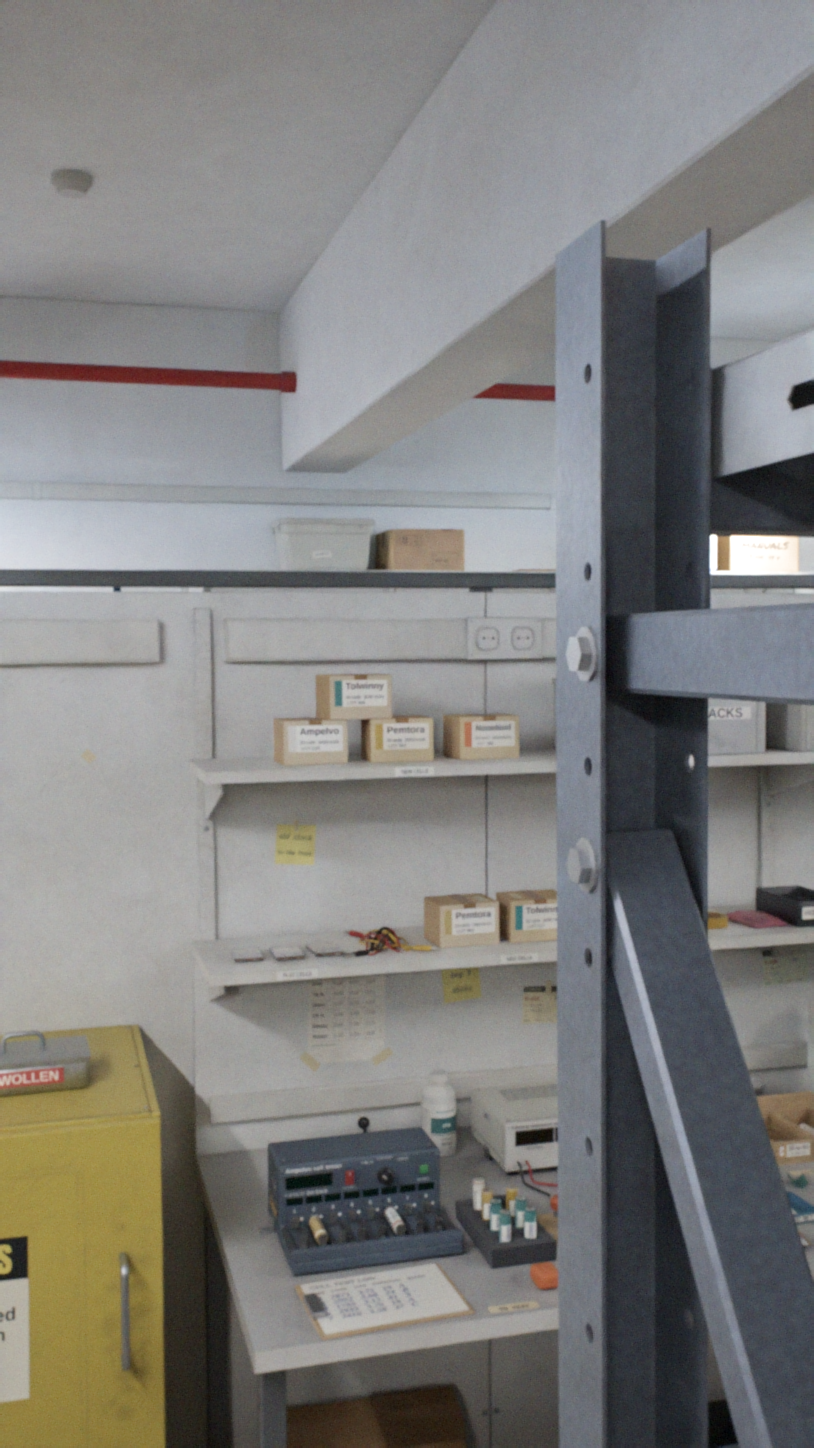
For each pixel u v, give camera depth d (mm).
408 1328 1855
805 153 1852
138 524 4975
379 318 3596
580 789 524
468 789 2625
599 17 2166
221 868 2507
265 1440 1841
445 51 2875
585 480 512
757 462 488
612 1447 569
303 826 2542
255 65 2935
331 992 2541
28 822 2412
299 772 2251
